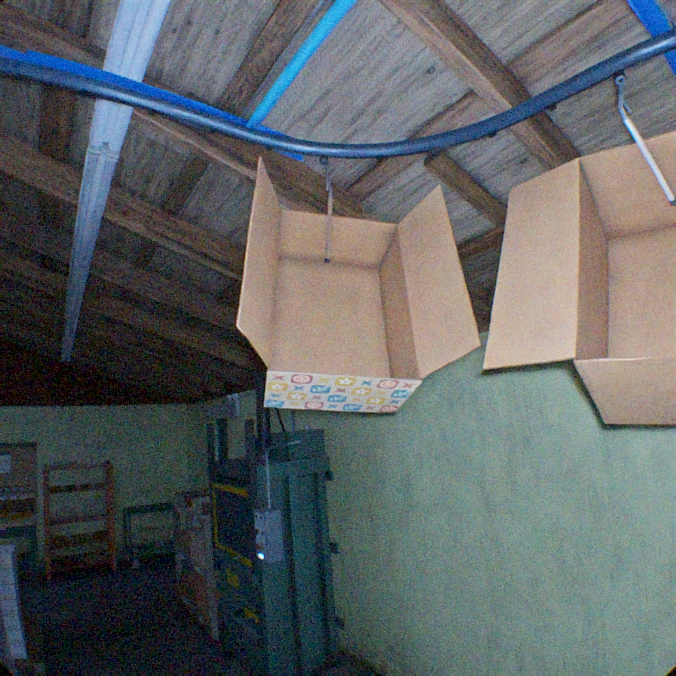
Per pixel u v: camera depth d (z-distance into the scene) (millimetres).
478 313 2250
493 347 732
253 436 2929
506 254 825
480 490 2263
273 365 1052
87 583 4827
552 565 1882
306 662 2756
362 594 3013
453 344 839
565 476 1881
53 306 3908
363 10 1111
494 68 1080
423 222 1049
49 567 4910
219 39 1264
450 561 2386
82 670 2791
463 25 1033
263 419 3442
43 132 1721
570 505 1846
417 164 1632
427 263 987
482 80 1024
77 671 2762
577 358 611
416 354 931
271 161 1574
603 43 1038
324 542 3073
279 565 2886
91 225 1886
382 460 2936
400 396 964
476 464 2298
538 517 1971
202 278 2950
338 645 3209
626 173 780
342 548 3251
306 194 1652
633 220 877
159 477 6434
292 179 1617
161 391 6660
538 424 2017
